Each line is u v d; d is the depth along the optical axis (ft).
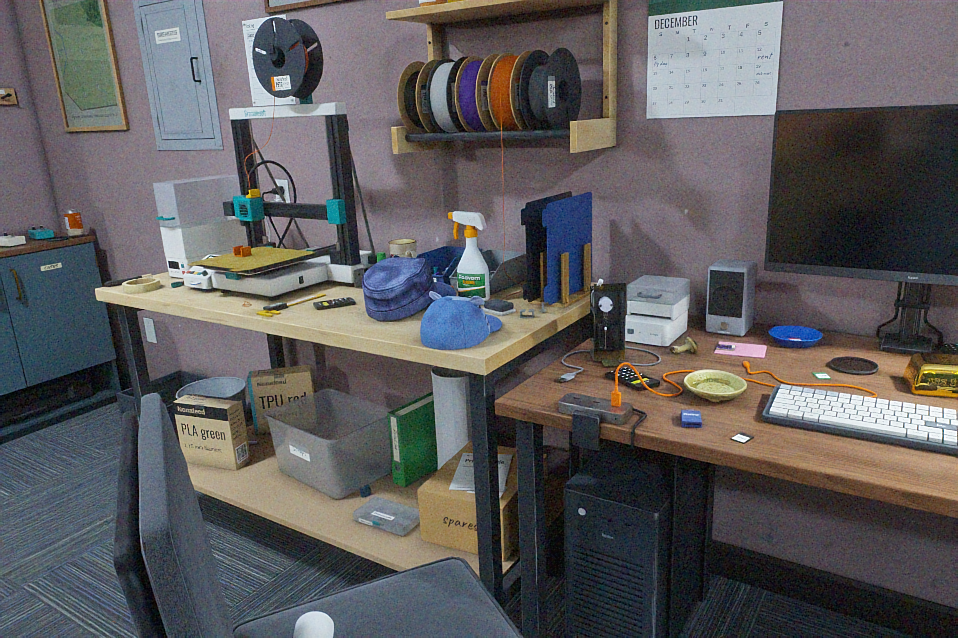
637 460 4.998
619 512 4.488
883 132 4.320
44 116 10.790
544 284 5.678
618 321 4.848
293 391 8.239
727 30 5.259
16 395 10.026
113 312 11.178
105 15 9.232
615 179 6.052
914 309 4.837
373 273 5.522
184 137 9.058
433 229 7.265
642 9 5.566
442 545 6.016
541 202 5.594
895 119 4.269
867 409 3.890
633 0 5.585
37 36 10.328
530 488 4.581
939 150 4.189
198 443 7.553
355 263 6.552
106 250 10.815
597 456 5.081
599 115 5.982
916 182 4.293
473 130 6.076
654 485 4.664
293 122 7.956
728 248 5.682
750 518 6.181
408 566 5.766
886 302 5.161
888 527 5.565
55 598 6.573
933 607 5.505
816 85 5.046
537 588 4.781
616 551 4.580
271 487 7.098
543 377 4.729
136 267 10.481
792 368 4.680
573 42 5.941
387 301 5.381
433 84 5.967
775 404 3.983
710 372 4.457
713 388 4.304
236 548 7.207
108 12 9.256
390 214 7.528
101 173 10.342
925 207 4.302
